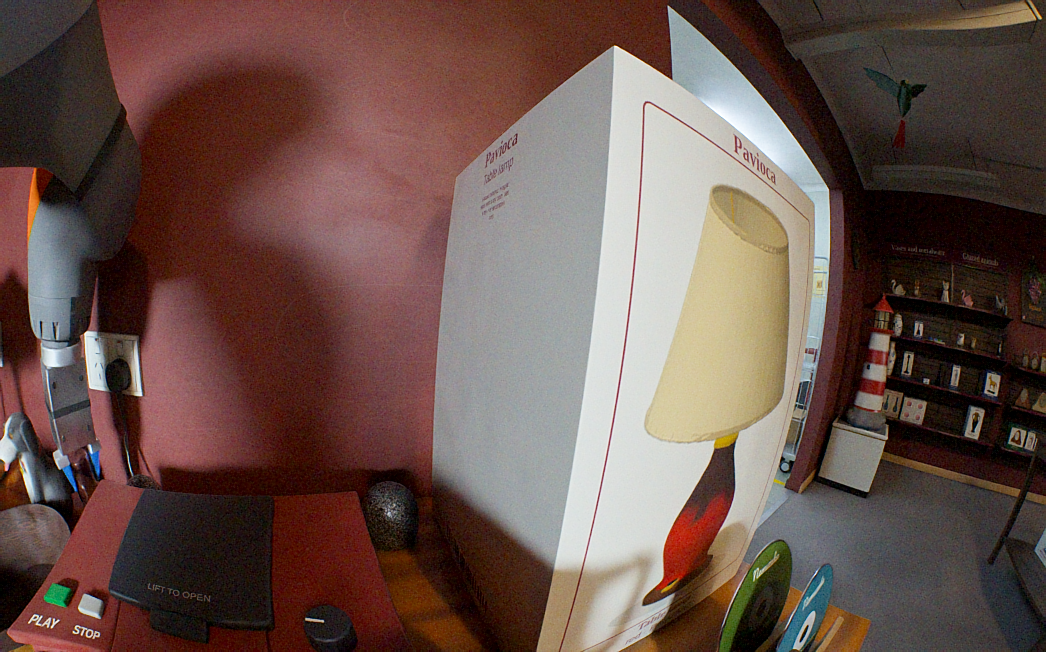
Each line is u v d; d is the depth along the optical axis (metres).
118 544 0.082
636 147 0.143
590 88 0.148
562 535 0.154
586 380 0.146
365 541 0.223
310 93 0.305
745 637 0.165
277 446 0.345
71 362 0.101
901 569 0.709
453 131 0.405
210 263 0.282
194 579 0.108
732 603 0.164
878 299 2.236
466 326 0.294
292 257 0.334
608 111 0.136
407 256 0.403
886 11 0.400
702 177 0.167
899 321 1.911
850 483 1.619
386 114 0.358
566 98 0.168
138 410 0.237
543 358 0.178
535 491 0.177
